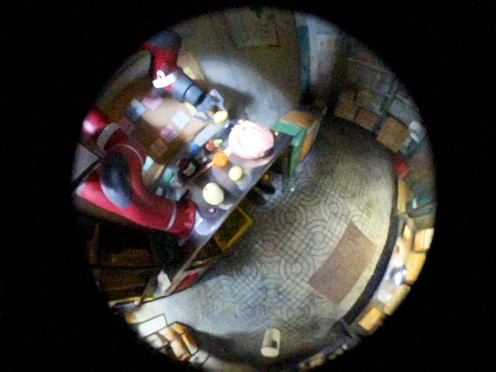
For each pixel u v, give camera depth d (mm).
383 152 839
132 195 137
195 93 199
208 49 176
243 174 393
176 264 296
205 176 461
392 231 459
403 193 465
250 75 430
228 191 378
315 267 699
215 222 336
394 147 686
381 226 563
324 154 1192
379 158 846
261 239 981
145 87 134
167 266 294
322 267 671
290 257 820
